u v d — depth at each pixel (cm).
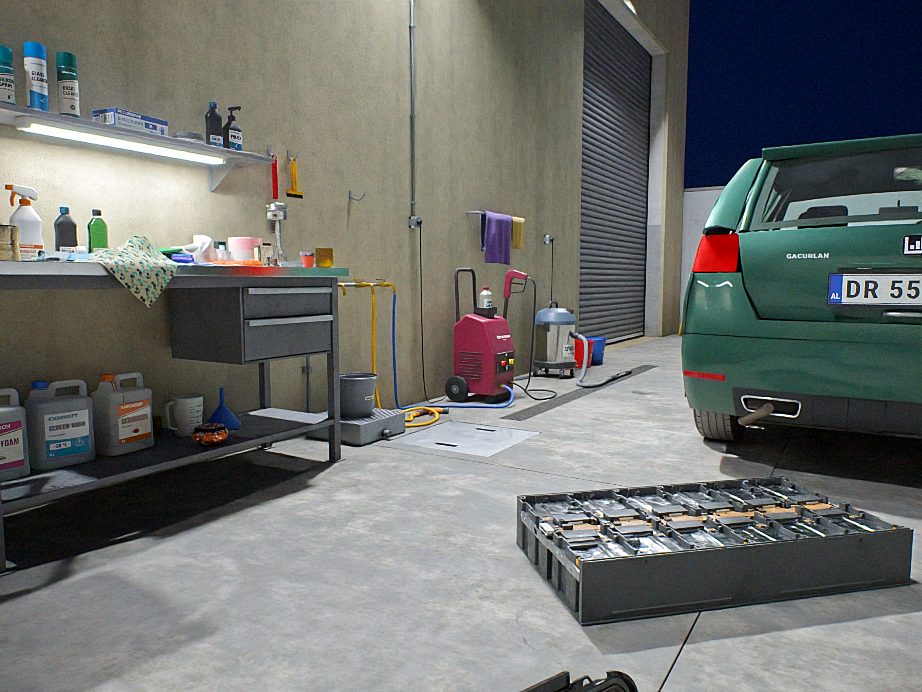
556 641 153.1
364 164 390.8
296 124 343.8
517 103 551.1
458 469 292.3
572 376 575.3
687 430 368.5
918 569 191.4
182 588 179.3
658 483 272.3
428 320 455.8
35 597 174.2
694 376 287.5
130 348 272.5
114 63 260.9
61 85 232.3
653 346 837.0
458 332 452.8
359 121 385.2
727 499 206.1
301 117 346.5
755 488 218.4
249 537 214.9
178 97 285.3
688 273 1046.5
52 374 246.9
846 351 248.1
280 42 331.9
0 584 181.6
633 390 502.3
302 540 212.5
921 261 235.3
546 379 557.8
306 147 350.6
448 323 477.7
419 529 221.9
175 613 165.9
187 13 287.0
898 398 241.7
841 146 272.3
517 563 195.3
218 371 310.1
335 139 368.9
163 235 282.6
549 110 604.9
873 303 242.0
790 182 398.3
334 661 145.0
